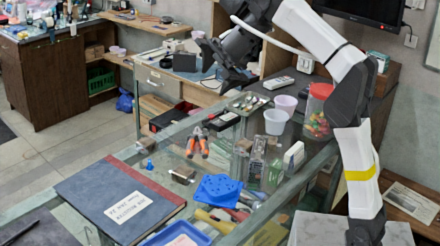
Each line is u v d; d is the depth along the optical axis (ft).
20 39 8.033
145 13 9.295
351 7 5.251
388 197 5.659
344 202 5.586
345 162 2.313
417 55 5.481
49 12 9.606
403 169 6.340
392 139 6.298
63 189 2.952
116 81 11.181
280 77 5.356
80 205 2.811
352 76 2.007
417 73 5.587
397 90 5.927
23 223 2.626
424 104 5.685
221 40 2.634
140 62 6.864
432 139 5.785
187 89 6.359
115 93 11.247
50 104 9.342
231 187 3.033
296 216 3.018
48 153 8.501
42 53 8.599
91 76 10.980
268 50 5.718
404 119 6.019
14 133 9.112
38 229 2.599
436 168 5.895
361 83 1.993
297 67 5.792
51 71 9.013
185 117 7.891
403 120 6.038
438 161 5.830
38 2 11.081
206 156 3.537
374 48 5.934
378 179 6.105
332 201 4.831
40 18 9.621
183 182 3.233
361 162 2.231
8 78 9.246
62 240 2.542
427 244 6.210
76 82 9.797
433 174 5.967
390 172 6.299
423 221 5.163
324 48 2.141
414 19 5.296
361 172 2.250
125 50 9.766
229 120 4.121
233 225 3.821
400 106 5.989
